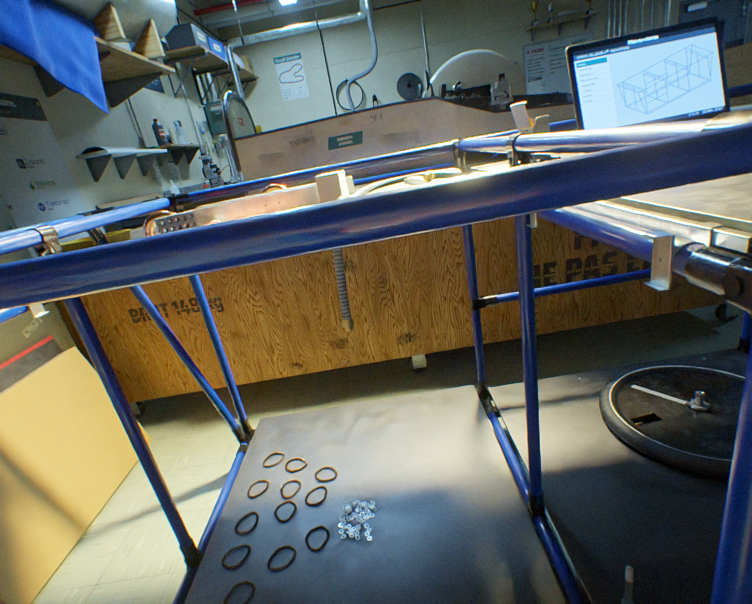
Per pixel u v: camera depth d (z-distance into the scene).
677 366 1.337
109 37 2.392
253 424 1.825
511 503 1.022
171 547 1.283
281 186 1.147
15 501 1.237
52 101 2.627
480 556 0.910
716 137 0.229
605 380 1.406
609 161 0.231
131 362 1.882
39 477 1.325
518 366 1.871
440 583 0.872
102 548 1.331
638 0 6.089
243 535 1.080
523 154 0.702
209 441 1.766
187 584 1.000
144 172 3.494
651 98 0.930
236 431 1.463
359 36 6.207
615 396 1.267
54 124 2.609
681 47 0.924
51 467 1.371
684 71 0.926
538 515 0.994
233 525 1.116
